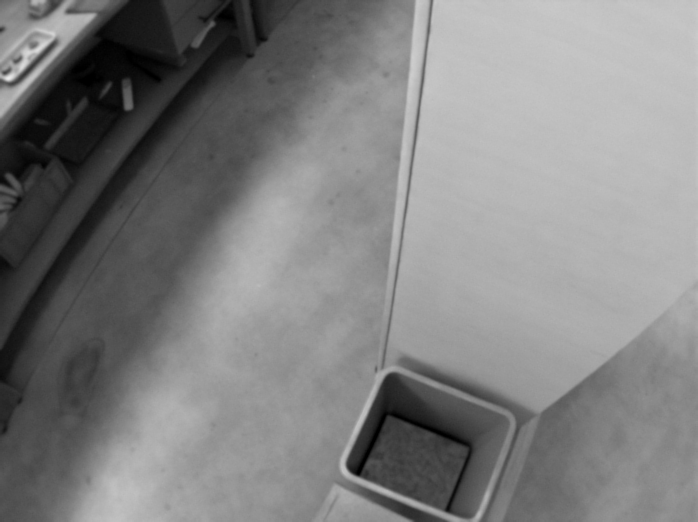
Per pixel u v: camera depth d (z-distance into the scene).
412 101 0.634
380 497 1.584
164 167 2.163
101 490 1.569
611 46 0.446
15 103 1.228
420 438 1.568
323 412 1.711
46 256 1.757
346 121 2.263
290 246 1.988
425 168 0.729
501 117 0.591
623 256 0.689
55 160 1.748
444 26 0.519
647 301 0.744
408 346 1.306
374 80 2.378
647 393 1.714
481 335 1.085
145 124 2.029
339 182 2.117
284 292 1.905
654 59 0.432
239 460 1.636
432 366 1.354
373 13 2.615
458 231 0.819
